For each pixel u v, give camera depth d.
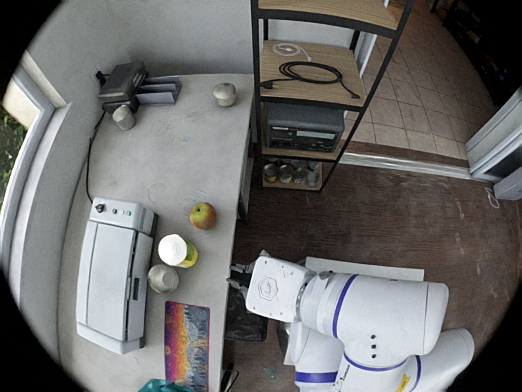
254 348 1.163
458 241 1.361
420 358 0.228
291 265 0.366
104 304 0.463
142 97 0.817
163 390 0.438
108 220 0.548
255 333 0.814
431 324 0.187
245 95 0.863
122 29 0.792
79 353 0.493
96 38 0.676
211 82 0.894
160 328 0.564
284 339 0.869
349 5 0.475
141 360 0.517
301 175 1.378
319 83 0.766
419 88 1.922
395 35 0.454
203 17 0.786
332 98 0.745
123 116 0.817
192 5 0.726
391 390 0.207
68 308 0.556
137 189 0.725
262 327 0.829
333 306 0.274
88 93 0.736
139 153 0.776
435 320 0.186
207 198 0.714
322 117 0.916
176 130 0.808
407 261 1.334
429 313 0.195
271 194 1.516
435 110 1.820
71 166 0.708
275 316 0.343
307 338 0.449
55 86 0.542
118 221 0.547
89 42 0.644
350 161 1.597
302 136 0.974
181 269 0.634
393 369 0.210
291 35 0.859
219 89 0.826
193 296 0.606
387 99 1.835
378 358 0.217
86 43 0.629
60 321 0.531
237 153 0.769
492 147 1.281
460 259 1.308
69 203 0.706
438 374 0.204
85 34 0.602
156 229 0.677
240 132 0.800
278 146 1.063
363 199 1.499
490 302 1.135
